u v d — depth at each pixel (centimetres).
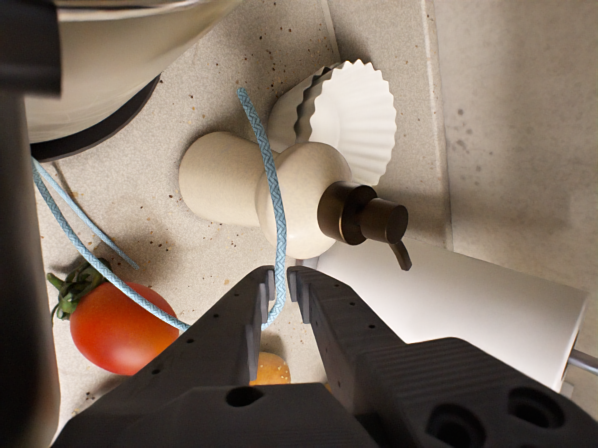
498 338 22.5
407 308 27.7
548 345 20.5
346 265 33.1
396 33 26.9
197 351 6.3
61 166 19.6
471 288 25.0
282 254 9.8
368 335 6.7
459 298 25.1
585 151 24.0
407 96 29.7
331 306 7.8
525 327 21.7
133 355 18.7
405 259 16.2
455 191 34.6
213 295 29.3
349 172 18.5
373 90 28.1
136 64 5.3
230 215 21.2
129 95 10.4
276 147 28.1
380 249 31.8
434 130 29.9
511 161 28.5
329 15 30.4
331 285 8.9
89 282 20.8
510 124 26.7
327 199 15.4
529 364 21.0
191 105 24.1
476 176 31.8
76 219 20.8
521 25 22.4
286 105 26.0
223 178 20.2
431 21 25.2
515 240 32.9
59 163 19.5
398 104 30.9
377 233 14.0
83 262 21.6
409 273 28.5
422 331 26.9
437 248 30.5
